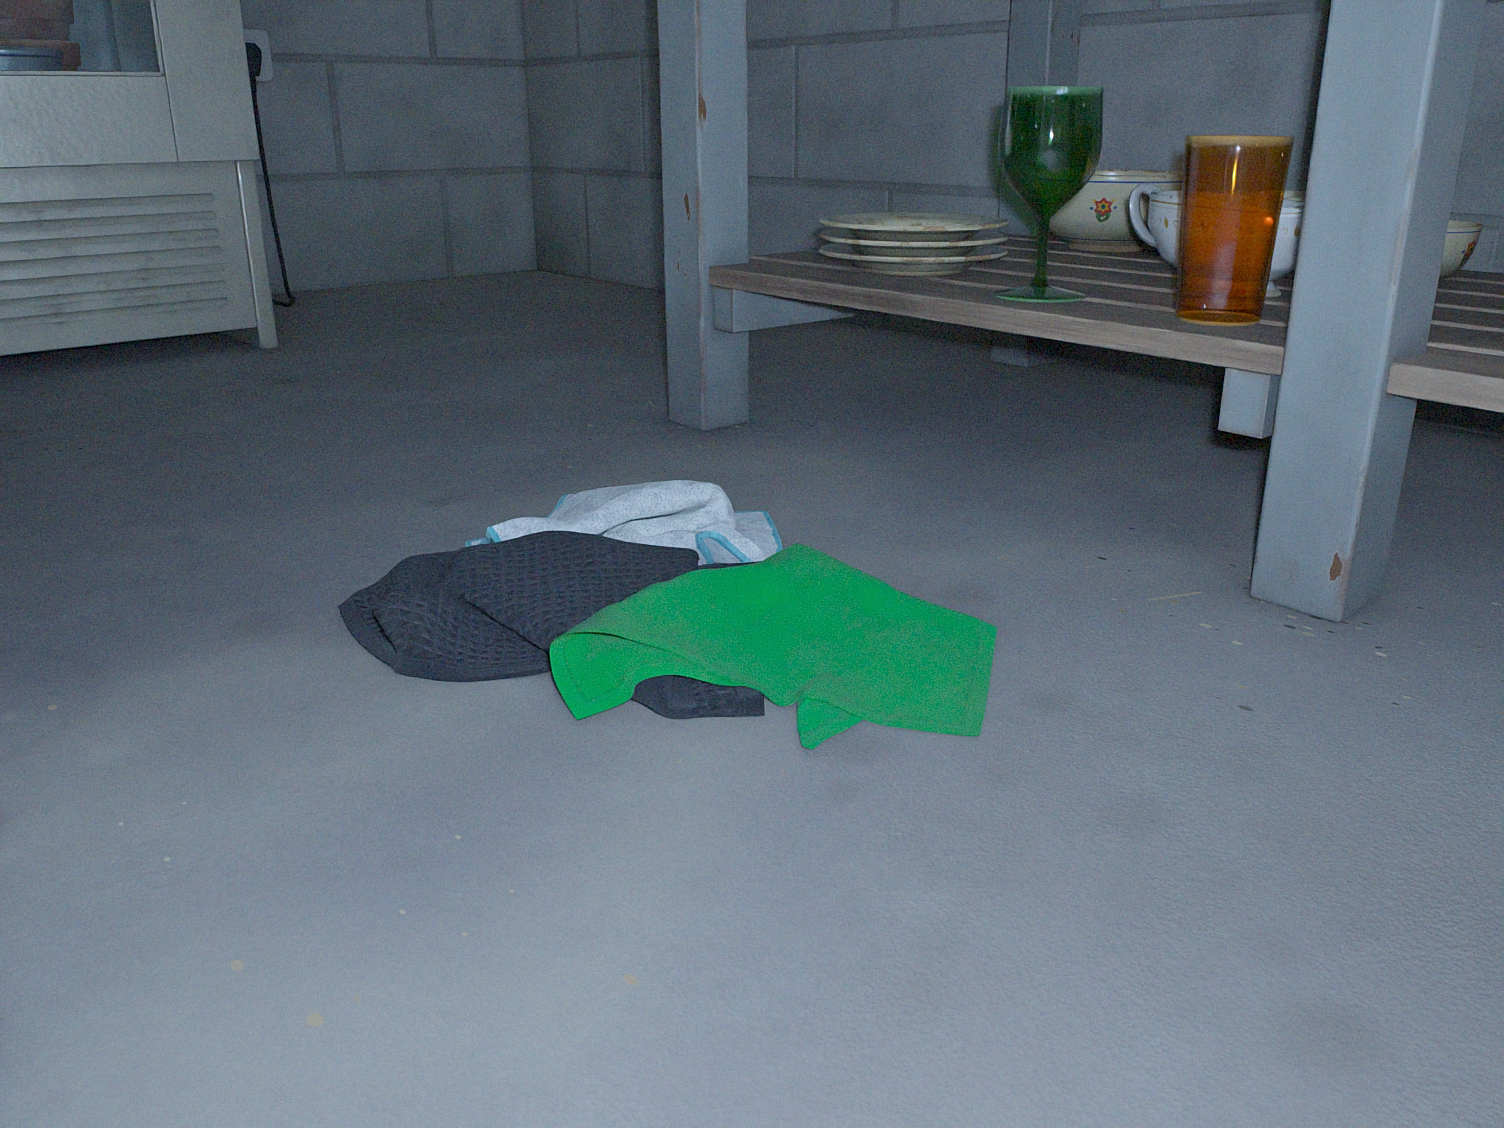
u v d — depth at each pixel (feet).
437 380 4.615
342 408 4.166
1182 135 4.361
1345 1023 1.301
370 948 1.428
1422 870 1.569
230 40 4.782
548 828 1.675
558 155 7.574
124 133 4.625
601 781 1.795
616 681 2.011
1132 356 4.726
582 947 1.431
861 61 5.465
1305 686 2.089
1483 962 1.393
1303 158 4.048
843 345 5.315
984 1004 1.336
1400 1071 1.232
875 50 5.386
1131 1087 1.217
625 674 1.992
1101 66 4.548
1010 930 1.460
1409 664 2.172
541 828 1.675
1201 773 1.811
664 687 1.961
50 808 1.719
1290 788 1.768
